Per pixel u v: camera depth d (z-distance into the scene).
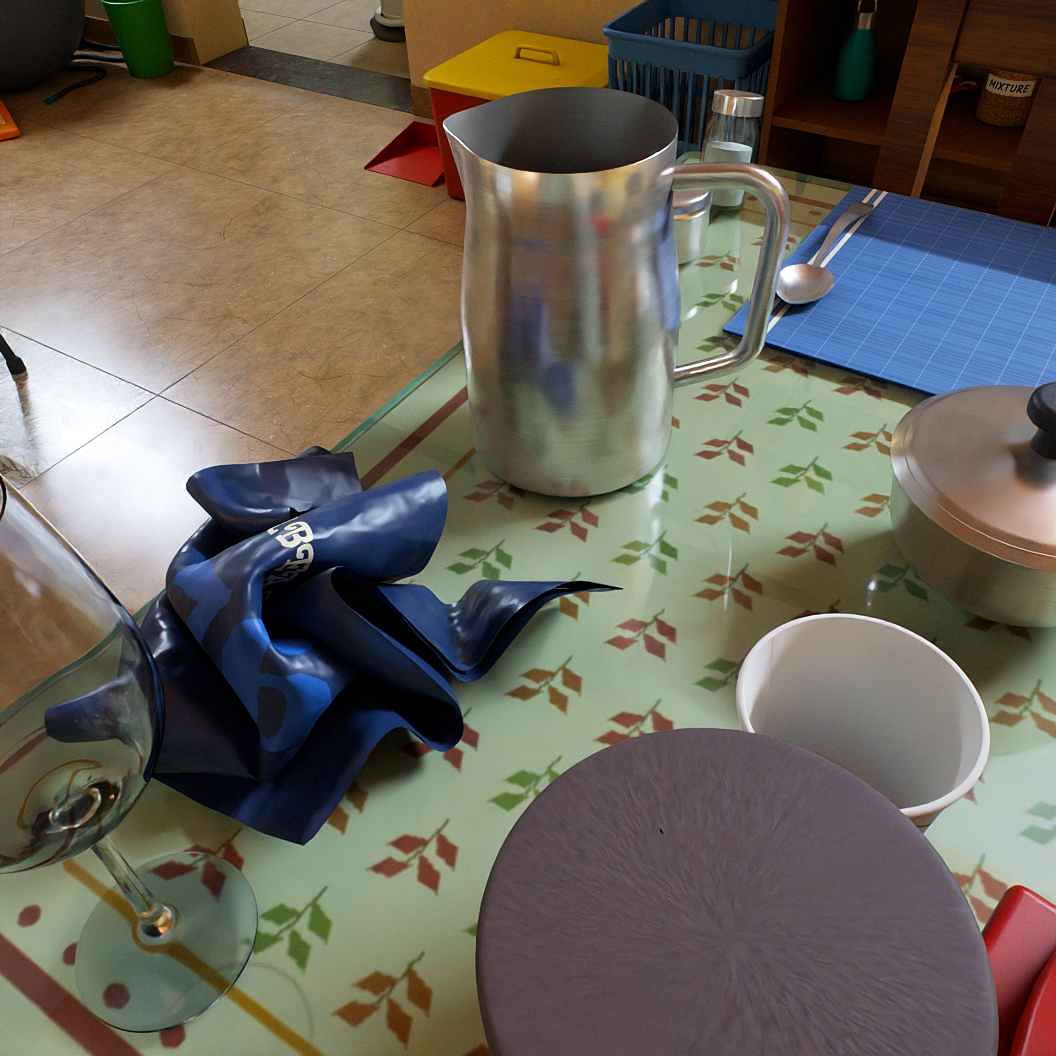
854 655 0.350
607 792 0.224
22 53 2.995
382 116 2.942
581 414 0.507
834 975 0.193
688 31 2.329
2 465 1.794
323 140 2.826
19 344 2.091
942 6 0.762
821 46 2.037
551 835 0.217
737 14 2.203
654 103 0.482
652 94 2.334
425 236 2.378
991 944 0.290
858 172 2.302
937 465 0.446
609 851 0.214
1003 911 0.297
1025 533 0.414
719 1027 0.187
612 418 0.513
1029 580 0.419
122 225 2.480
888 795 0.370
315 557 0.403
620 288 0.466
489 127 0.496
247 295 2.205
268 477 0.478
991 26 0.755
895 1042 0.184
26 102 3.136
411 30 2.765
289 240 2.389
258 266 2.300
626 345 0.485
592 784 0.226
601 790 0.225
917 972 0.193
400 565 0.445
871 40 1.905
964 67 2.044
